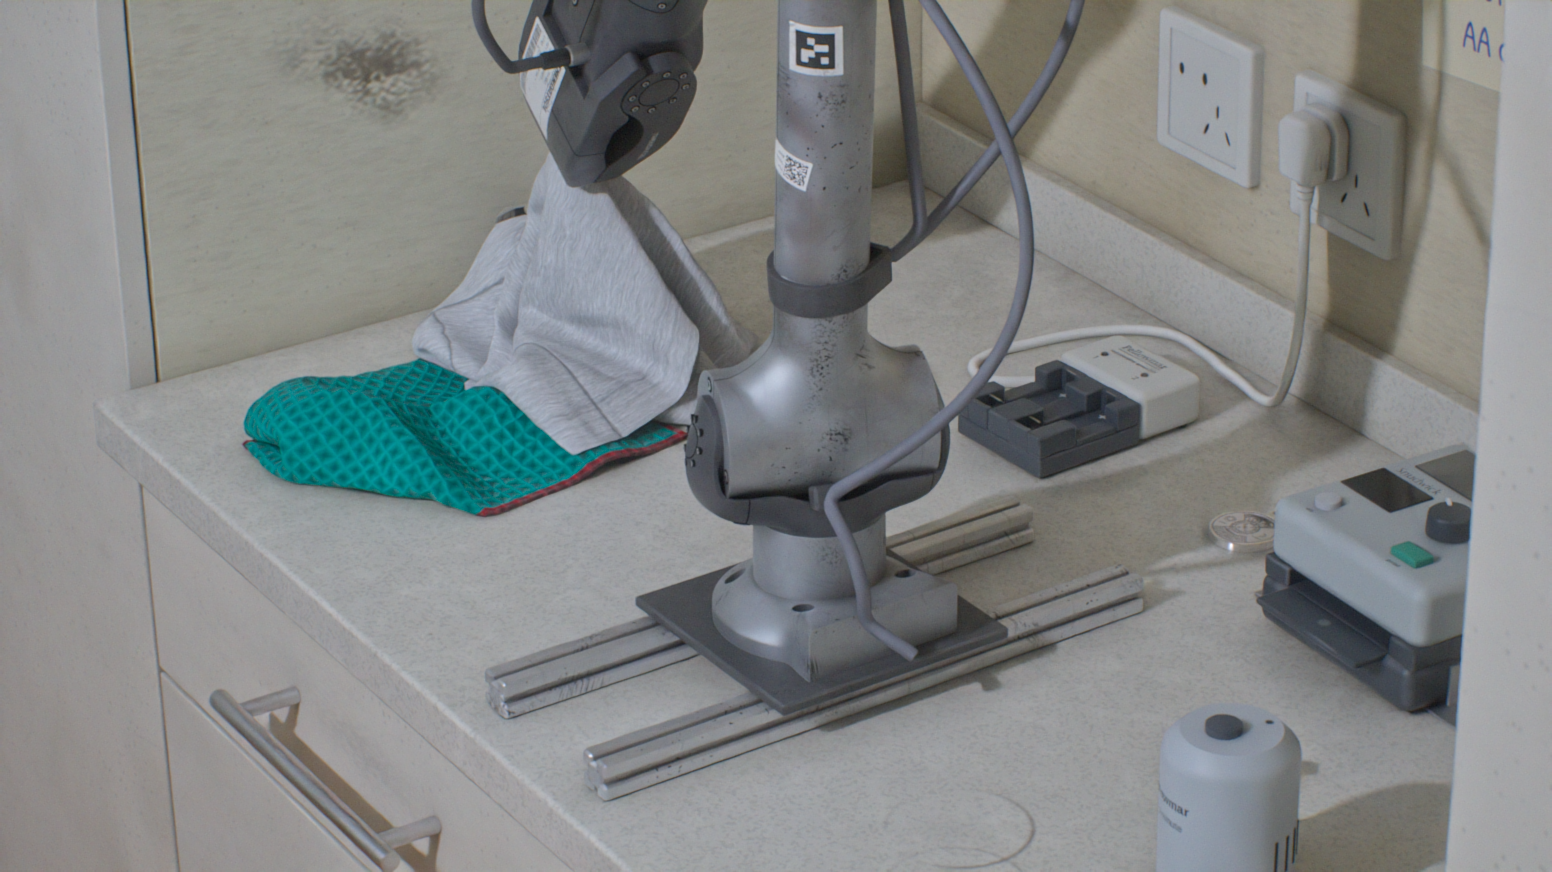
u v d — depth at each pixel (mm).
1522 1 1210
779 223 1887
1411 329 2183
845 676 1946
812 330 1904
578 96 2155
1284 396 2241
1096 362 2243
